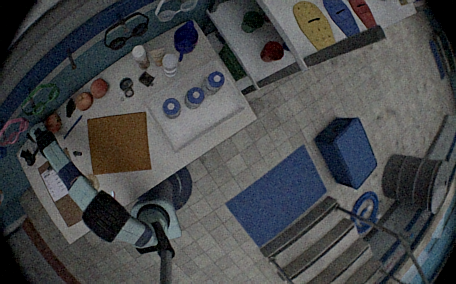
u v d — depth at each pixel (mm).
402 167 2071
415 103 2503
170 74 837
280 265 1889
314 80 1988
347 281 1727
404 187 1975
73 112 776
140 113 845
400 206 2344
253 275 2023
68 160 505
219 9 850
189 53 880
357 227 2271
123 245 1689
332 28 570
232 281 1973
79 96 716
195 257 1858
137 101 848
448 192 1752
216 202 1859
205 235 1862
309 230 1923
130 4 468
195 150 924
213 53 904
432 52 2714
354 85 2123
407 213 2146
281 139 1951
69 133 779
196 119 911
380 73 2233
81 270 1584
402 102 2392
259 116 1884
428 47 2658
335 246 1831
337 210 1981
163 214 940
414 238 1749
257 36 902
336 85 2059
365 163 1849
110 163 831
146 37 796
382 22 633
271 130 1921
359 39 342
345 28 578
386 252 1916
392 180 2178
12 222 1116
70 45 440
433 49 2719
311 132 2022
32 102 419
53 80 553
